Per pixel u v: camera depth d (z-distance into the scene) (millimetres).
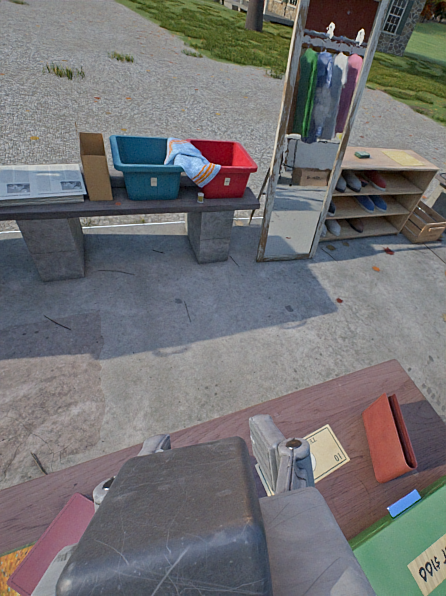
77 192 1378
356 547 373
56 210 1322
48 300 1484
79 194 1371
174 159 1541
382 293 2050
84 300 1527
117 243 1864
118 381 1280
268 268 1990
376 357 1654
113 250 1815
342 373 1536
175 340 1473
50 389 1205
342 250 2315
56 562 72
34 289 1512
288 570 62
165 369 1359
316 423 556
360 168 1923
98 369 1298
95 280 1630
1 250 1642
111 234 1910
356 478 504
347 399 603
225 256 1921
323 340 1661
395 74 10060
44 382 1219
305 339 1641
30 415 1128
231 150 1786
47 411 1149
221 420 525
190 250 1957
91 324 1441
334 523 74
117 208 1421
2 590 344
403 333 1825
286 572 62
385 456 493
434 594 353
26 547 371
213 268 1883
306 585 58
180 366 1384
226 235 1797
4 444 1051
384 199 2563
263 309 1730
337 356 1605
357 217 2473
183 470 67
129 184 1412
